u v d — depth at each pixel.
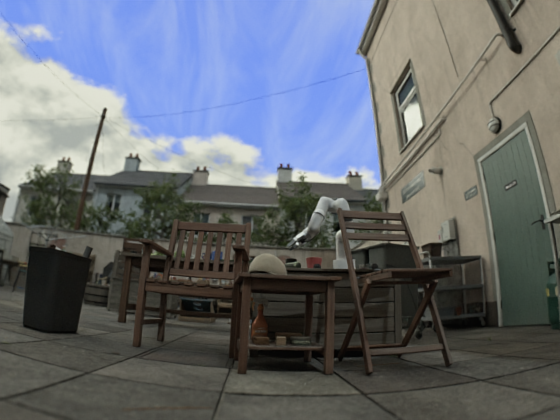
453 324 4.045
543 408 0.551
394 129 6.872
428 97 5.329
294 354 1.979
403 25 6.294
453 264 4.095
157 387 0.958
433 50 5.091
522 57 2.975
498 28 3.352
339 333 1.925
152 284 1.907
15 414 0.506
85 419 0.584
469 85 4.083
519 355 1.277
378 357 1.777
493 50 3.496
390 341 1.832
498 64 3.419
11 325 1.626
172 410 0.749
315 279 1.462
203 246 9.621
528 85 2.914
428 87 5.323
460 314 3.582
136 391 0.876
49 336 1.571
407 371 1.296
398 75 6.653
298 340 1.445
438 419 0.651
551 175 2.590
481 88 3.804
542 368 0.933
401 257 2.923
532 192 2.857
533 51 2.789
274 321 1.895
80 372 0.976
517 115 3.118
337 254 2.191
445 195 4.692
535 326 2.477
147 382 1.006
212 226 2.570
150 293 5.292
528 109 2.933
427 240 5.150
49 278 1.757
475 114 3.958
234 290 1.857
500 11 3.182
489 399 0.730
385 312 1.902
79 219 11.763
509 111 3.258
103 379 0.948
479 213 3.794
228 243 2.485
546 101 2.654
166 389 0.948
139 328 1.800
